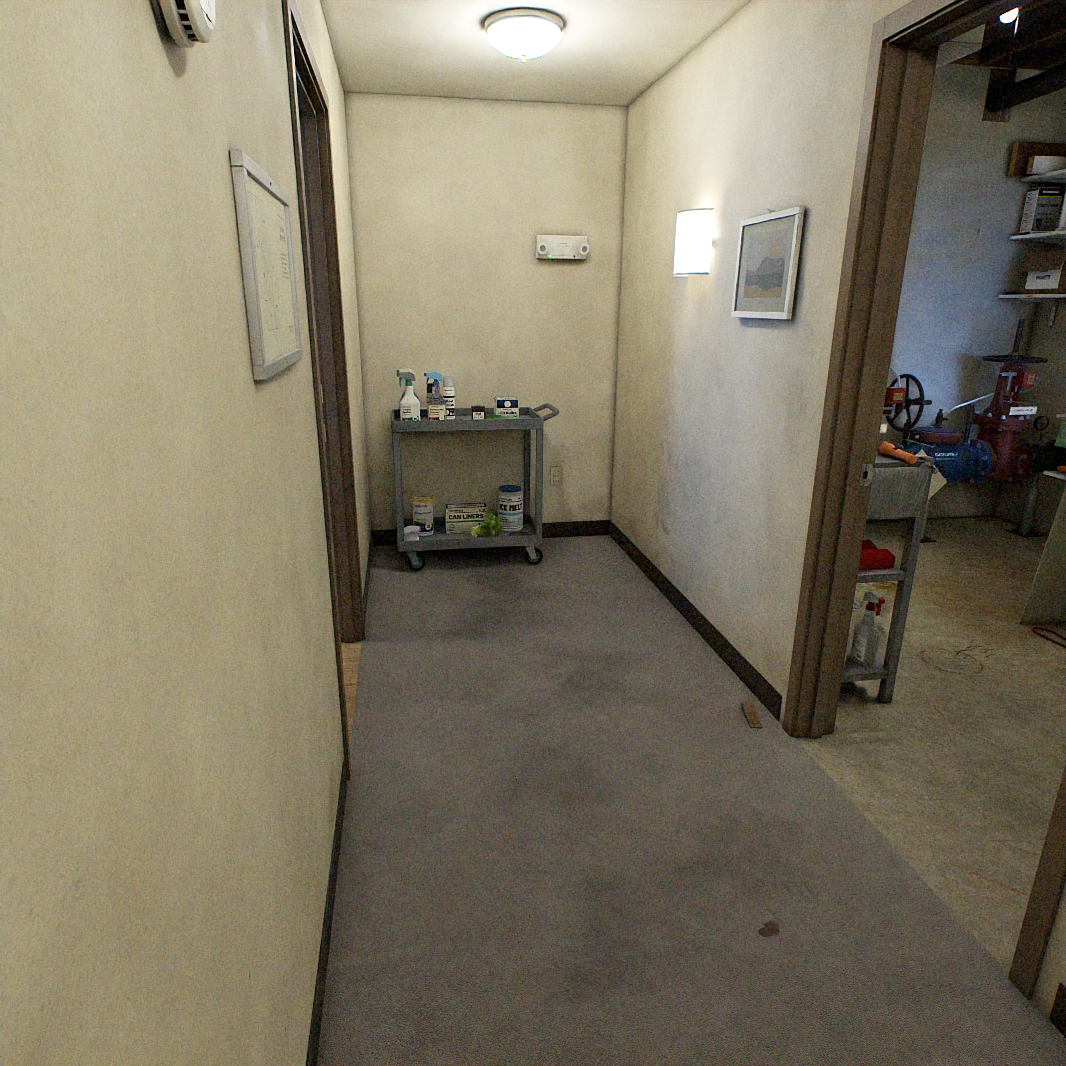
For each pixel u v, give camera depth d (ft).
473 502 14.585
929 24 5.686
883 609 11.605
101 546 1.788
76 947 1.568
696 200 10.117
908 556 8.300
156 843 2.065
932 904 5.887
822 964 5.345
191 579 2.506
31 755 1.422
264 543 3.788
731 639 9.644
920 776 7.488
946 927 5.669
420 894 5.958
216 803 2.685
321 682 5.801
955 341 15.291
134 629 1.975
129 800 1.888
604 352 14.120
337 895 5.943
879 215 6.526
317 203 8.620
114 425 1.903
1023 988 5.105
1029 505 15.284
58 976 1.486
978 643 10.452
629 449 13.669
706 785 7.329
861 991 5.136
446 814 6.892
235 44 3.637
